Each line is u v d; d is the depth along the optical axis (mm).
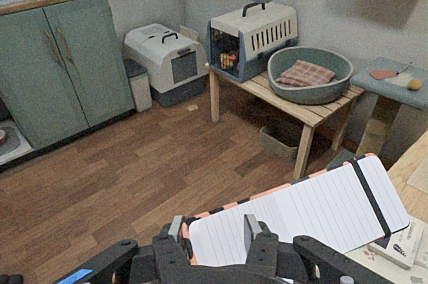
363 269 120
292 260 147
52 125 1608
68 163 1651
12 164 1627
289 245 156
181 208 1403
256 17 1427
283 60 1519
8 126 1770
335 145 1659
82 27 1464
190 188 1494
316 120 1246
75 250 1253
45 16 1350
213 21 1423
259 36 1402
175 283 67
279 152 1631
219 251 180
